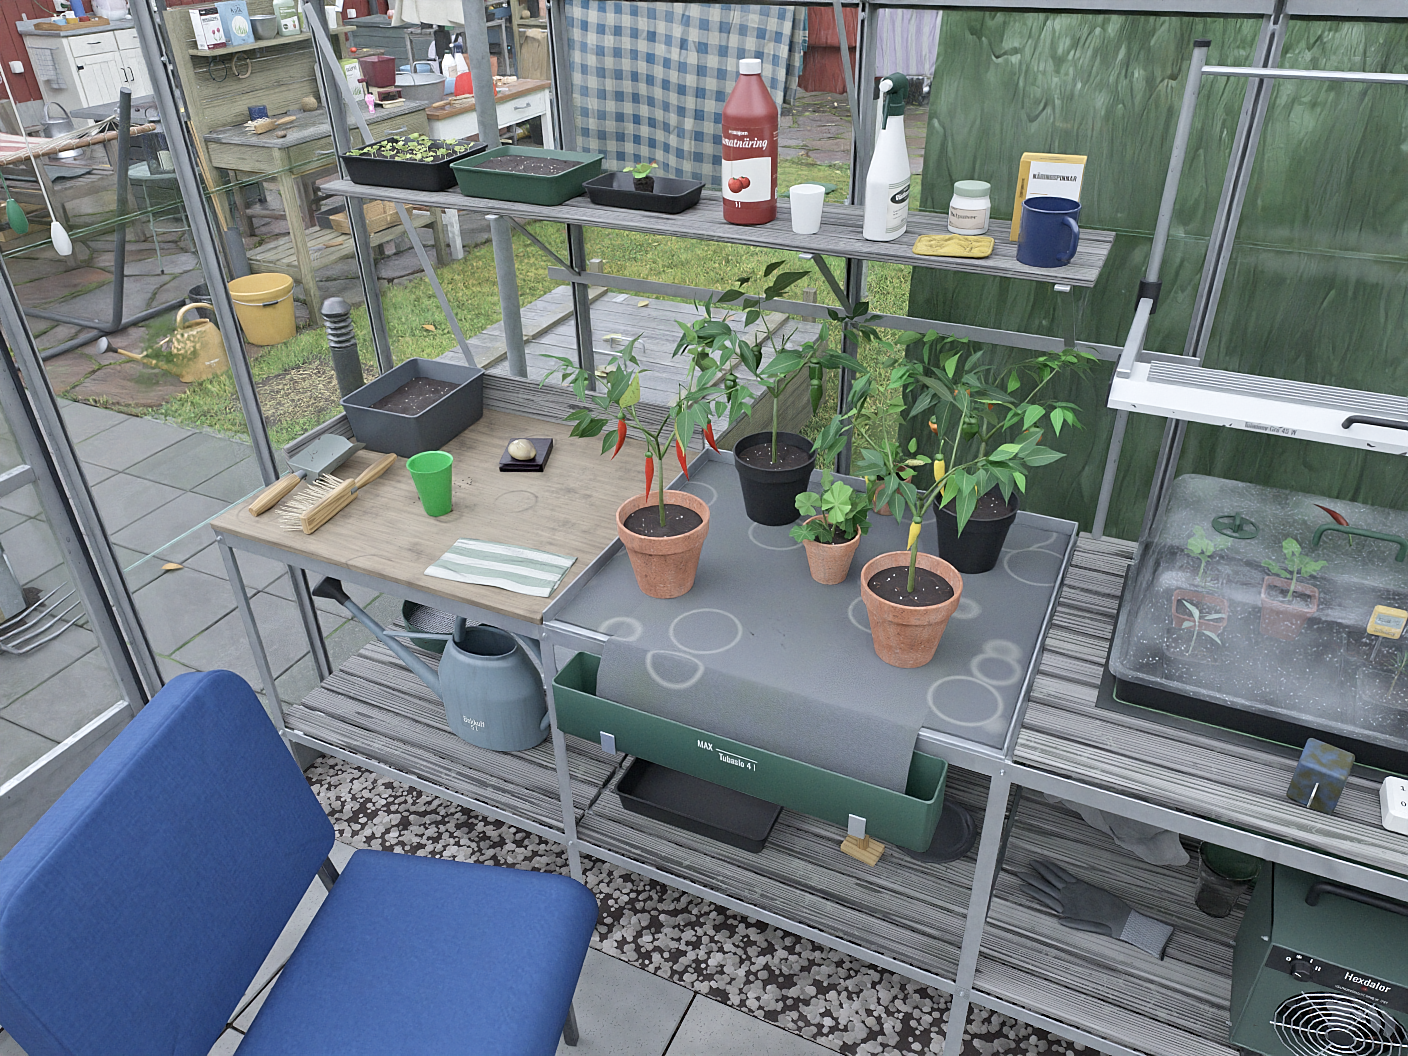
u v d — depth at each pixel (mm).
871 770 1464
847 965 2023
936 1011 1938
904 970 1714
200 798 1398
